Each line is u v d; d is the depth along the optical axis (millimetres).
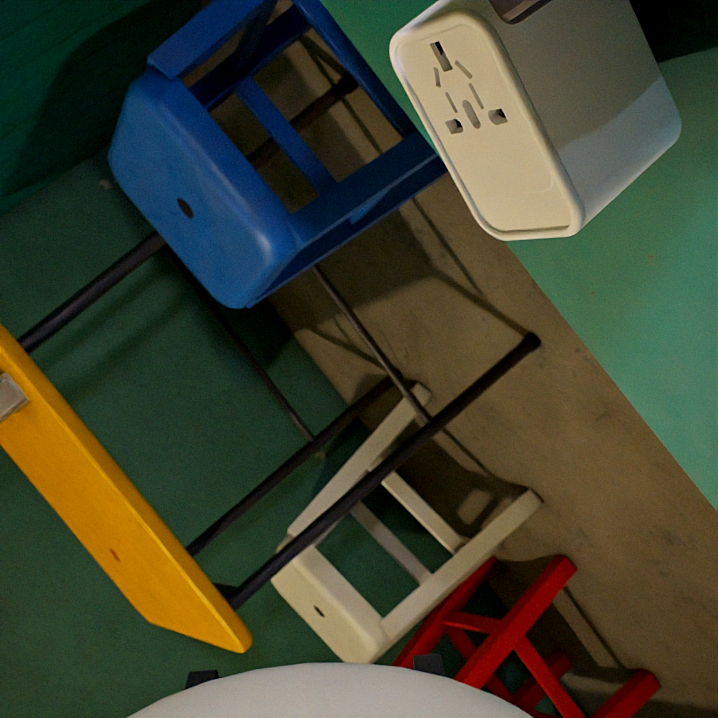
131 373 2544
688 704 2406
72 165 2537
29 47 1592
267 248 1388
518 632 2320
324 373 2721
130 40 1936
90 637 2421
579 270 489
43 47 1636
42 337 1613
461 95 345
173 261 2229
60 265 2523
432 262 2030
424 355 2280
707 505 1883
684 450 517
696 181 407
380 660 2662
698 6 361
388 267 2160
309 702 124
